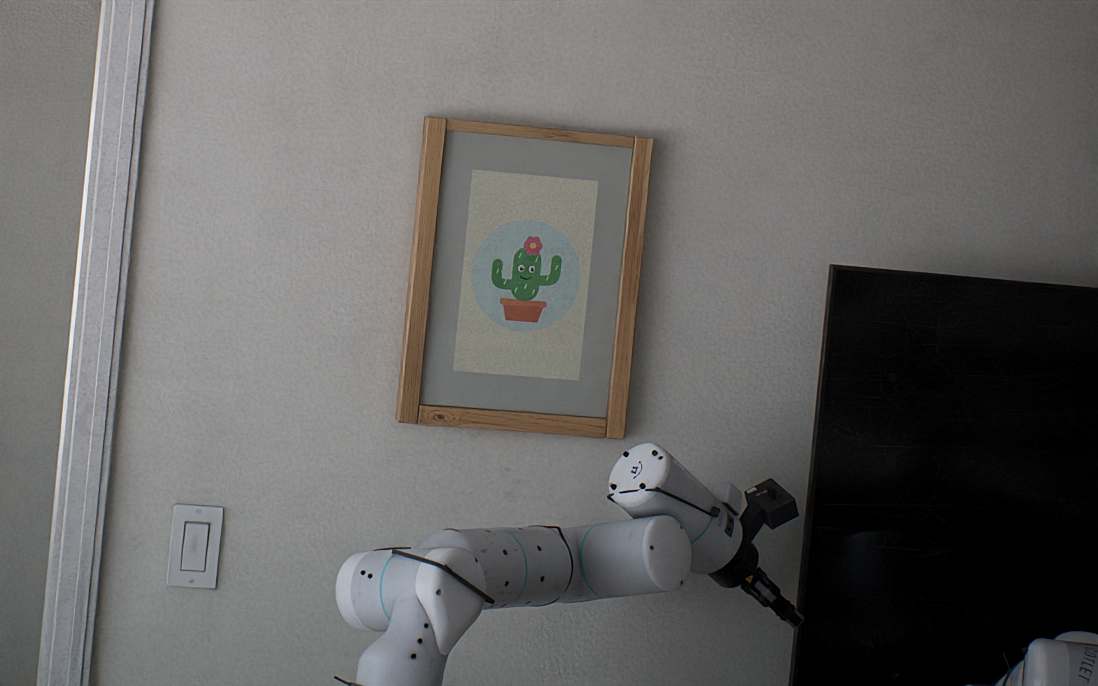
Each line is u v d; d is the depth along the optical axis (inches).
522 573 120.15
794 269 135.00
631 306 132.07
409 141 130.89
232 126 129.14
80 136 178.36
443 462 131.63
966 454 133.05
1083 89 137.87
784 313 134.95
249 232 129.44
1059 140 137.67
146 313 128.54
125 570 128.65
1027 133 137.31
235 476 129.60
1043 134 137.49
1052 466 133.98
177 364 128.90
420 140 131.00
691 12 133.58
